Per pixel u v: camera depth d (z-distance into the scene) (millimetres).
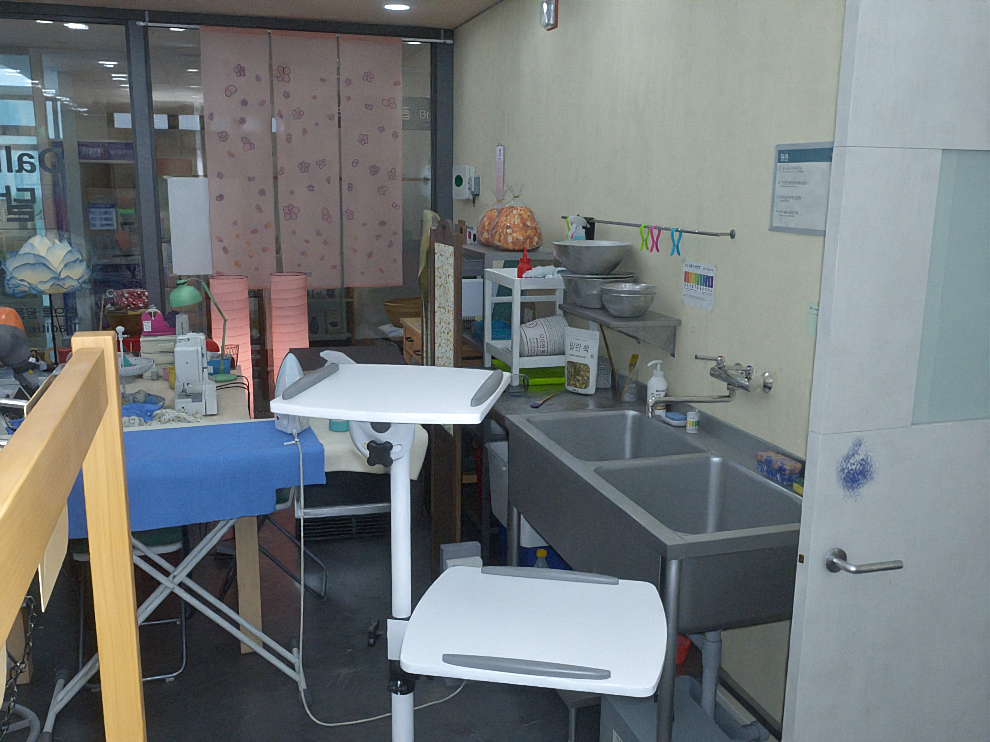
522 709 3024
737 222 2759
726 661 2951
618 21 3470
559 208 4152
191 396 3844
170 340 4517
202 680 3175
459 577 1957
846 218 1691
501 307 4854
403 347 5689
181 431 3016
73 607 3700
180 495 2704
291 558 4203
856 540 1858
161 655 3337
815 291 2418
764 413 2674
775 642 2679
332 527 4399
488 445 3839
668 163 3152
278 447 2849
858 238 1709
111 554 852
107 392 822
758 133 2631
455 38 5693
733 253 2789
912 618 1952
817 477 1794
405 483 1753
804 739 1925
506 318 4750
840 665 1914
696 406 3052
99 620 862
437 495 3812
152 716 2959
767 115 2584
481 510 4220
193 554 3025
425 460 4600
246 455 2764
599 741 2666
